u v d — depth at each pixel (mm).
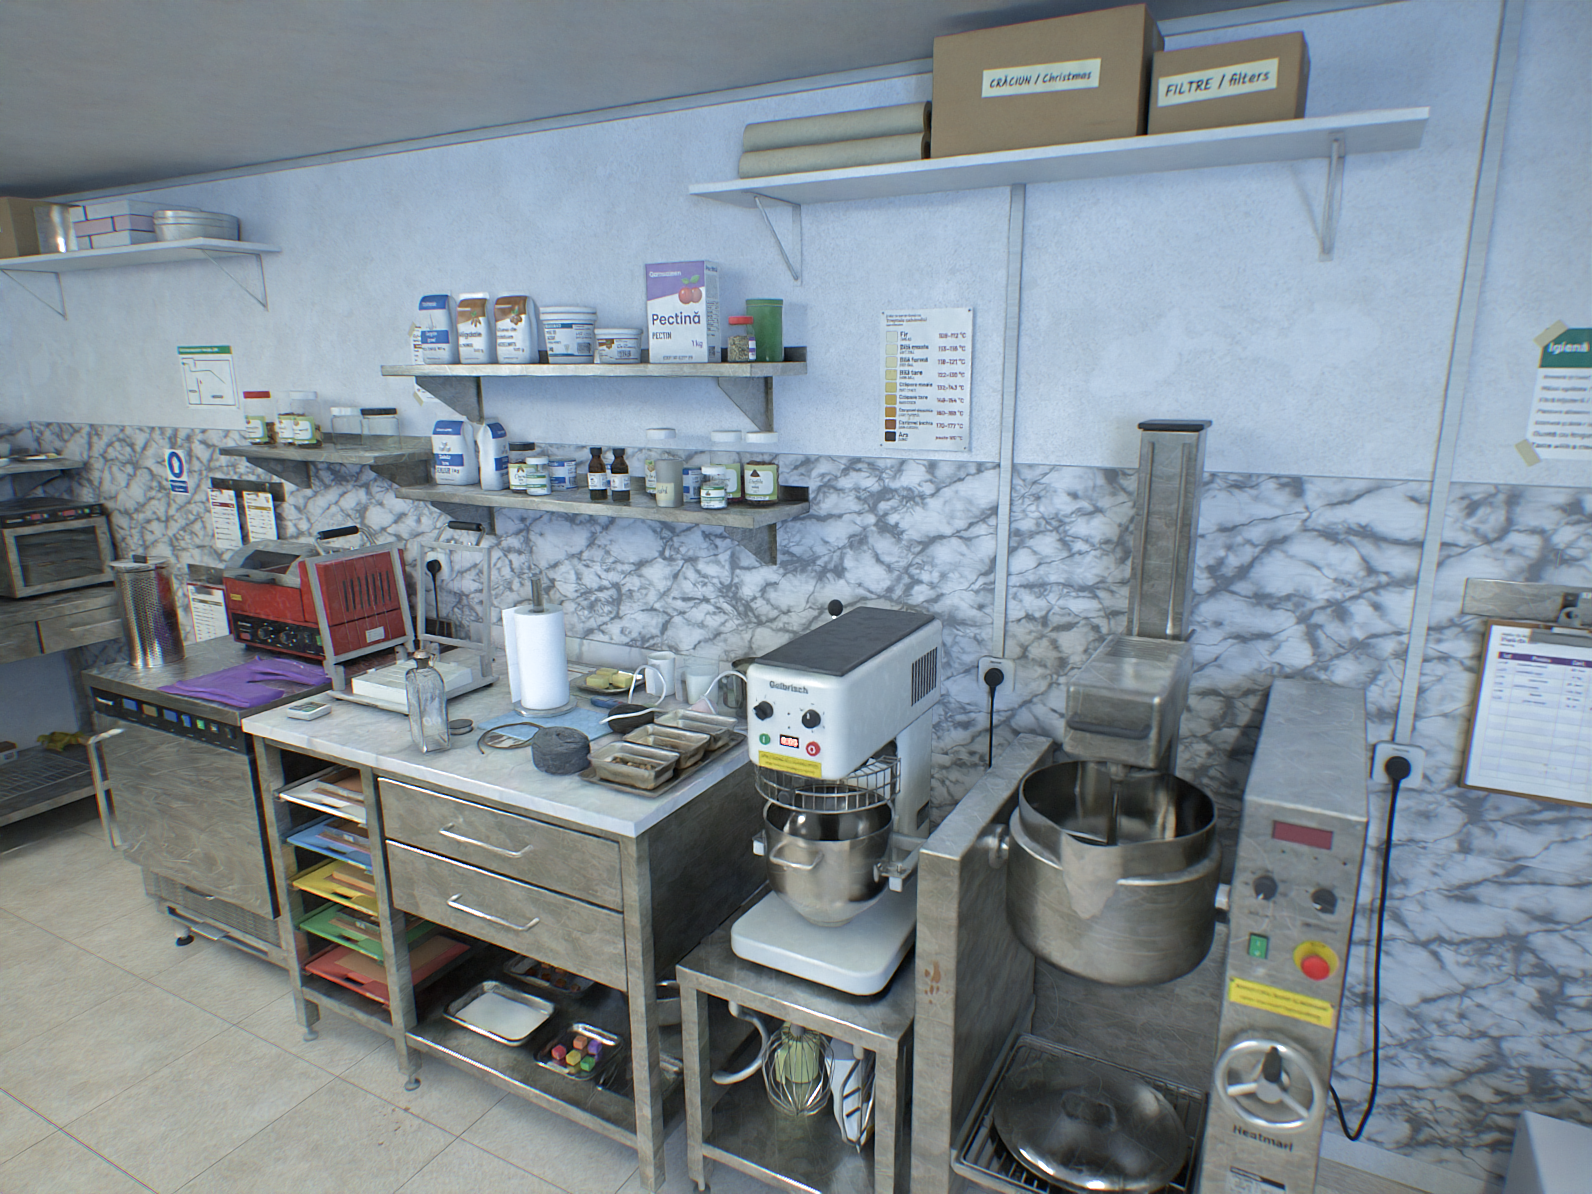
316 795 2411
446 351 2589
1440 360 1697
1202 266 1840
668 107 2277
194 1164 2202
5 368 3887
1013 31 1685
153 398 3532
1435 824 1860
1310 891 1369
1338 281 1743
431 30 1794
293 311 3073
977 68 1725
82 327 3647
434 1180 2153
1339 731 1616
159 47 1877
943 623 2252
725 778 2121
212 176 3089
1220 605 1956
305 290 3025
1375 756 1865
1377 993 1929
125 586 2711
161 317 3403
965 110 1750
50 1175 2176
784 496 2367
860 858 1856
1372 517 1797
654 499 2394
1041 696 2178
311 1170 2183
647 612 2661
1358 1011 2004
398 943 2321
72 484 3923
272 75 2066
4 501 3840
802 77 2114
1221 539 1928
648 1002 1953
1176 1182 1710
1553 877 1787
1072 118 1673
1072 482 2041
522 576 2854
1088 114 1660
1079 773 1837
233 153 2831
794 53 1947
